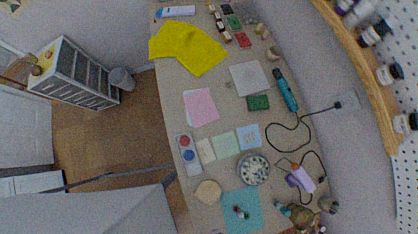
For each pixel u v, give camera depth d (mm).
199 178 465
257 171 399
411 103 141
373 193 254
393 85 176
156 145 1350
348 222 340
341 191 392
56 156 1266
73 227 156
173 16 652
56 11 530
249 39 614
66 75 774
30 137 998
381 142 238
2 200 225
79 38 804
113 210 244
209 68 569
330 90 401
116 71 1309
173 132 505
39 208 222
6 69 1655
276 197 444
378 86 182
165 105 531
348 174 360
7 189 480
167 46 597
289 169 470
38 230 120
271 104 535
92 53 1006
